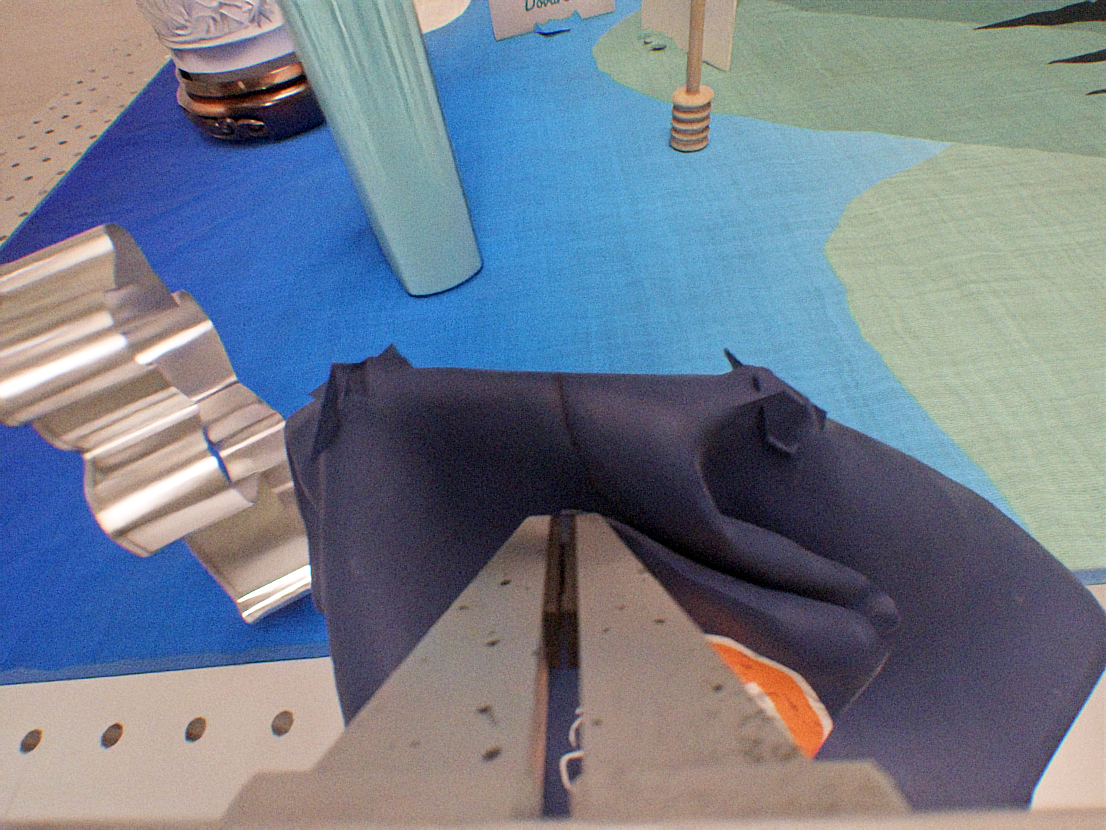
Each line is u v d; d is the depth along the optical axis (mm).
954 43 332
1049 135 264
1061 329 194
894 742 126
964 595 125
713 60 349
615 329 224
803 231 243
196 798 143
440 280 244
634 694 58
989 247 222
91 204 351
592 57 381
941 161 262
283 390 228
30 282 118
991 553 127
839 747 128
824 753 129
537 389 110
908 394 186
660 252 249
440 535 124
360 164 201
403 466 122
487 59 406
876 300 214
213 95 349
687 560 112
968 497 129
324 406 120
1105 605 143
